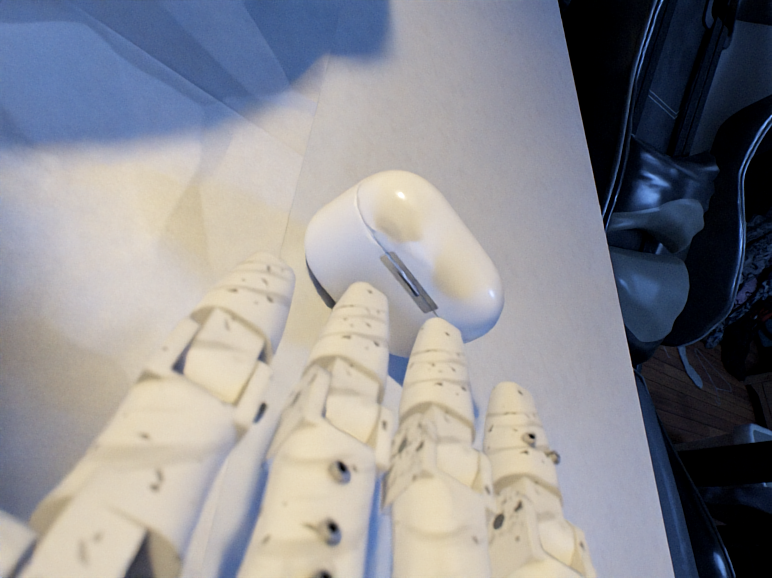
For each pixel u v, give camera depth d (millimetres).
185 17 166
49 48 134
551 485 100
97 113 137
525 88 319
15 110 124
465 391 107
